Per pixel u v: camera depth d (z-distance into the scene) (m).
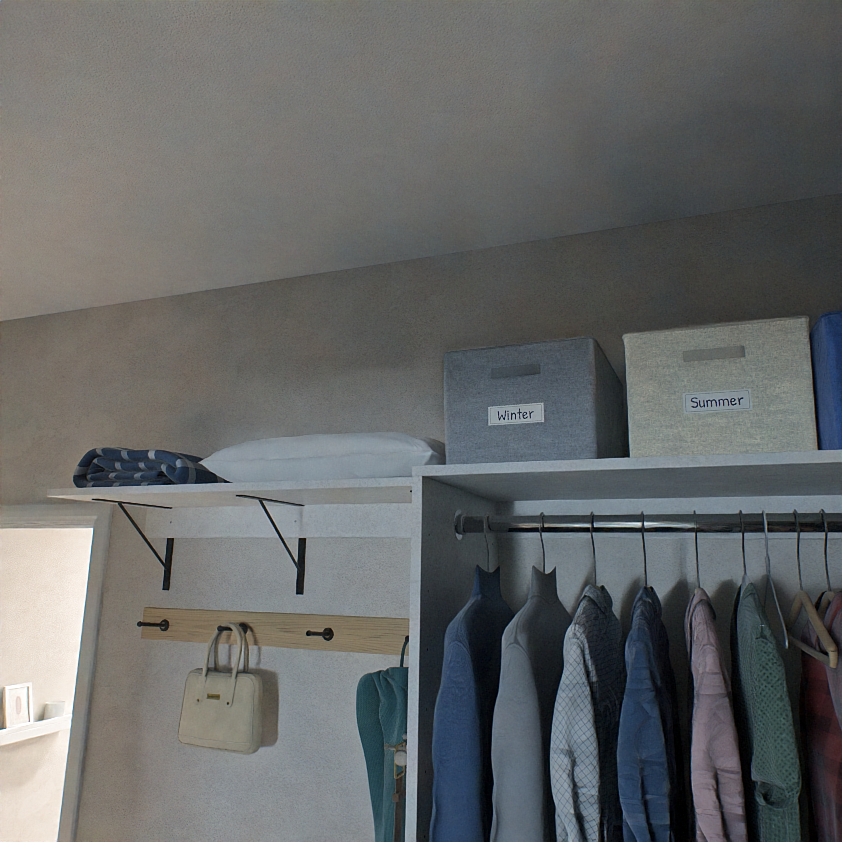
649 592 1.179
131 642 1.984
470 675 1.103
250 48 1.137
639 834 0.949
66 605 3.374
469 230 1.732
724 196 1.558
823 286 1.513
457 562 1.374
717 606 1.466
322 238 1.787
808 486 1.278
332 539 1.819
